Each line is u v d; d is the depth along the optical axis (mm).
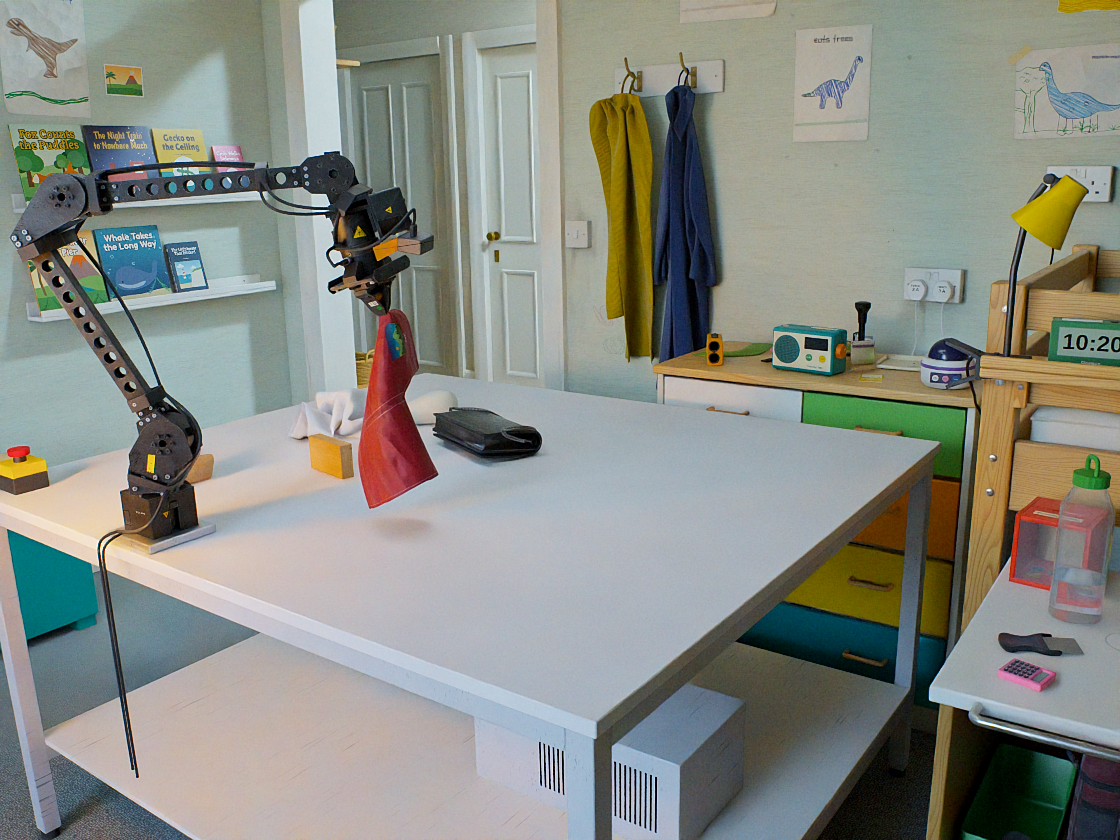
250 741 1999
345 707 2127
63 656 2862
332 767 1907
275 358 4077
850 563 2390
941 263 2563
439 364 6123
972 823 1391
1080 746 1077
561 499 1737
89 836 2055
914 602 2104
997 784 1531
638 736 1669
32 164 3111
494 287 5756
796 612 2503
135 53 3391
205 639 2964
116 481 1892
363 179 6169
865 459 1934
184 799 1808
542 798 1784
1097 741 1102
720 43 2777
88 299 1498
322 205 3887
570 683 1108
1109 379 1381
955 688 1197
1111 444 1559
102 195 1445
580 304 3239
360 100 6045
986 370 1474
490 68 5446
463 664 1156
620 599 1324
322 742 1994
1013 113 2387
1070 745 1082
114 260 3397
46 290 3187
